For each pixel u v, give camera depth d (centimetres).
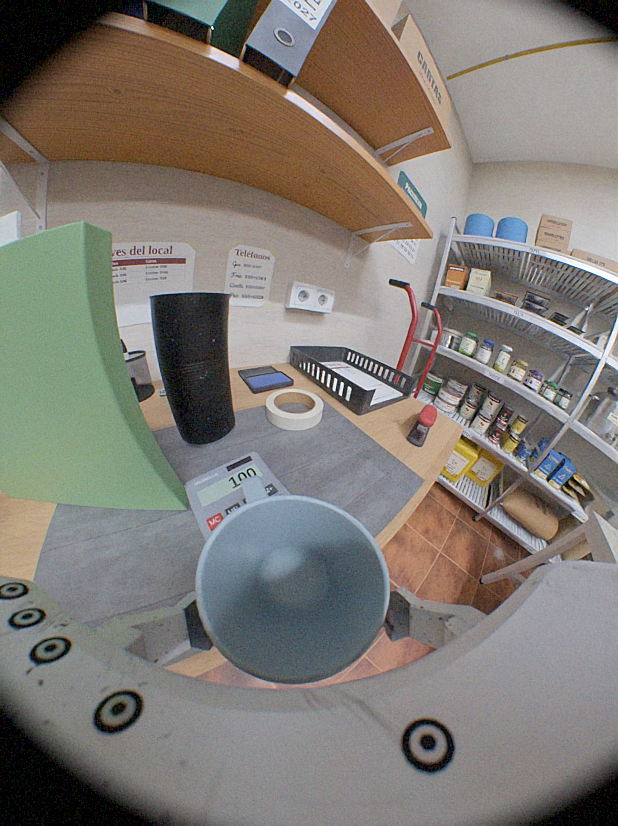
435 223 59.6
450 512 92.6
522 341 76.5
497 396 85.0
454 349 102.1
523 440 68.1
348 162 12.7
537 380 53.4
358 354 64.1
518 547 62.2
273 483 16.5
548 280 44.3
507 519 72.1
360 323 69.9
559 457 46.7
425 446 31.5
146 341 23.0
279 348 52.1
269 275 36.6
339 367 60.9
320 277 46.8
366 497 19.4
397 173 31.0
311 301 46.4
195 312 11.5
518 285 65.9
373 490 20.6
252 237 27.3
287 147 8.9
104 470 5.3
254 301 38.3
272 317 44.8
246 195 18.8
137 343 21.4
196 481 13.0
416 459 27.7
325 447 25.8
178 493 10.6
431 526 82.9
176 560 7.1
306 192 22.2
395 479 22.8
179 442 17.8
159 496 9.0
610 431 23.2
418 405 48.7
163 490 9.0
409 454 28.5
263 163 11.7
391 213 27.0
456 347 101.4
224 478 14.7
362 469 23.5
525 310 50.9
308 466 21.9
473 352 87.9
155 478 8.2
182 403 14.8
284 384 39.4
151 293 18.9
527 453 60.9
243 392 34.0
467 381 115.7
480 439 80.7
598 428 28.7
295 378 46.1
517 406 88.1
